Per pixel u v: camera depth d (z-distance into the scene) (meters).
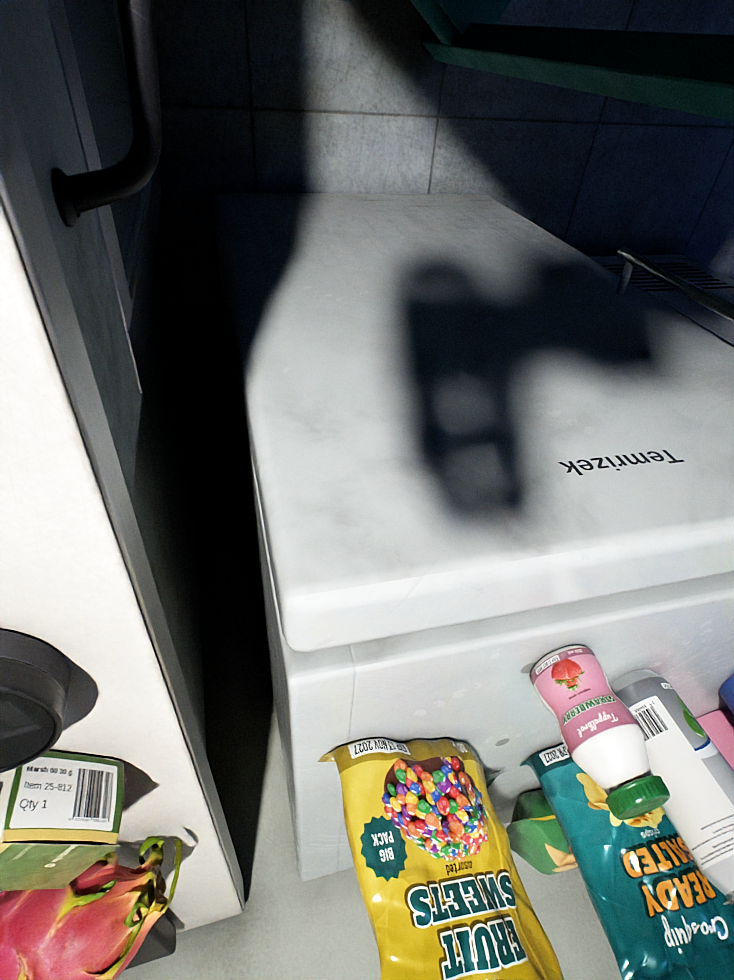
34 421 0.159
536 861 0.506
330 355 0.451
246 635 0.815
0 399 0.153
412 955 0.287
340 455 0.349
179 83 0.775
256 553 0.669
